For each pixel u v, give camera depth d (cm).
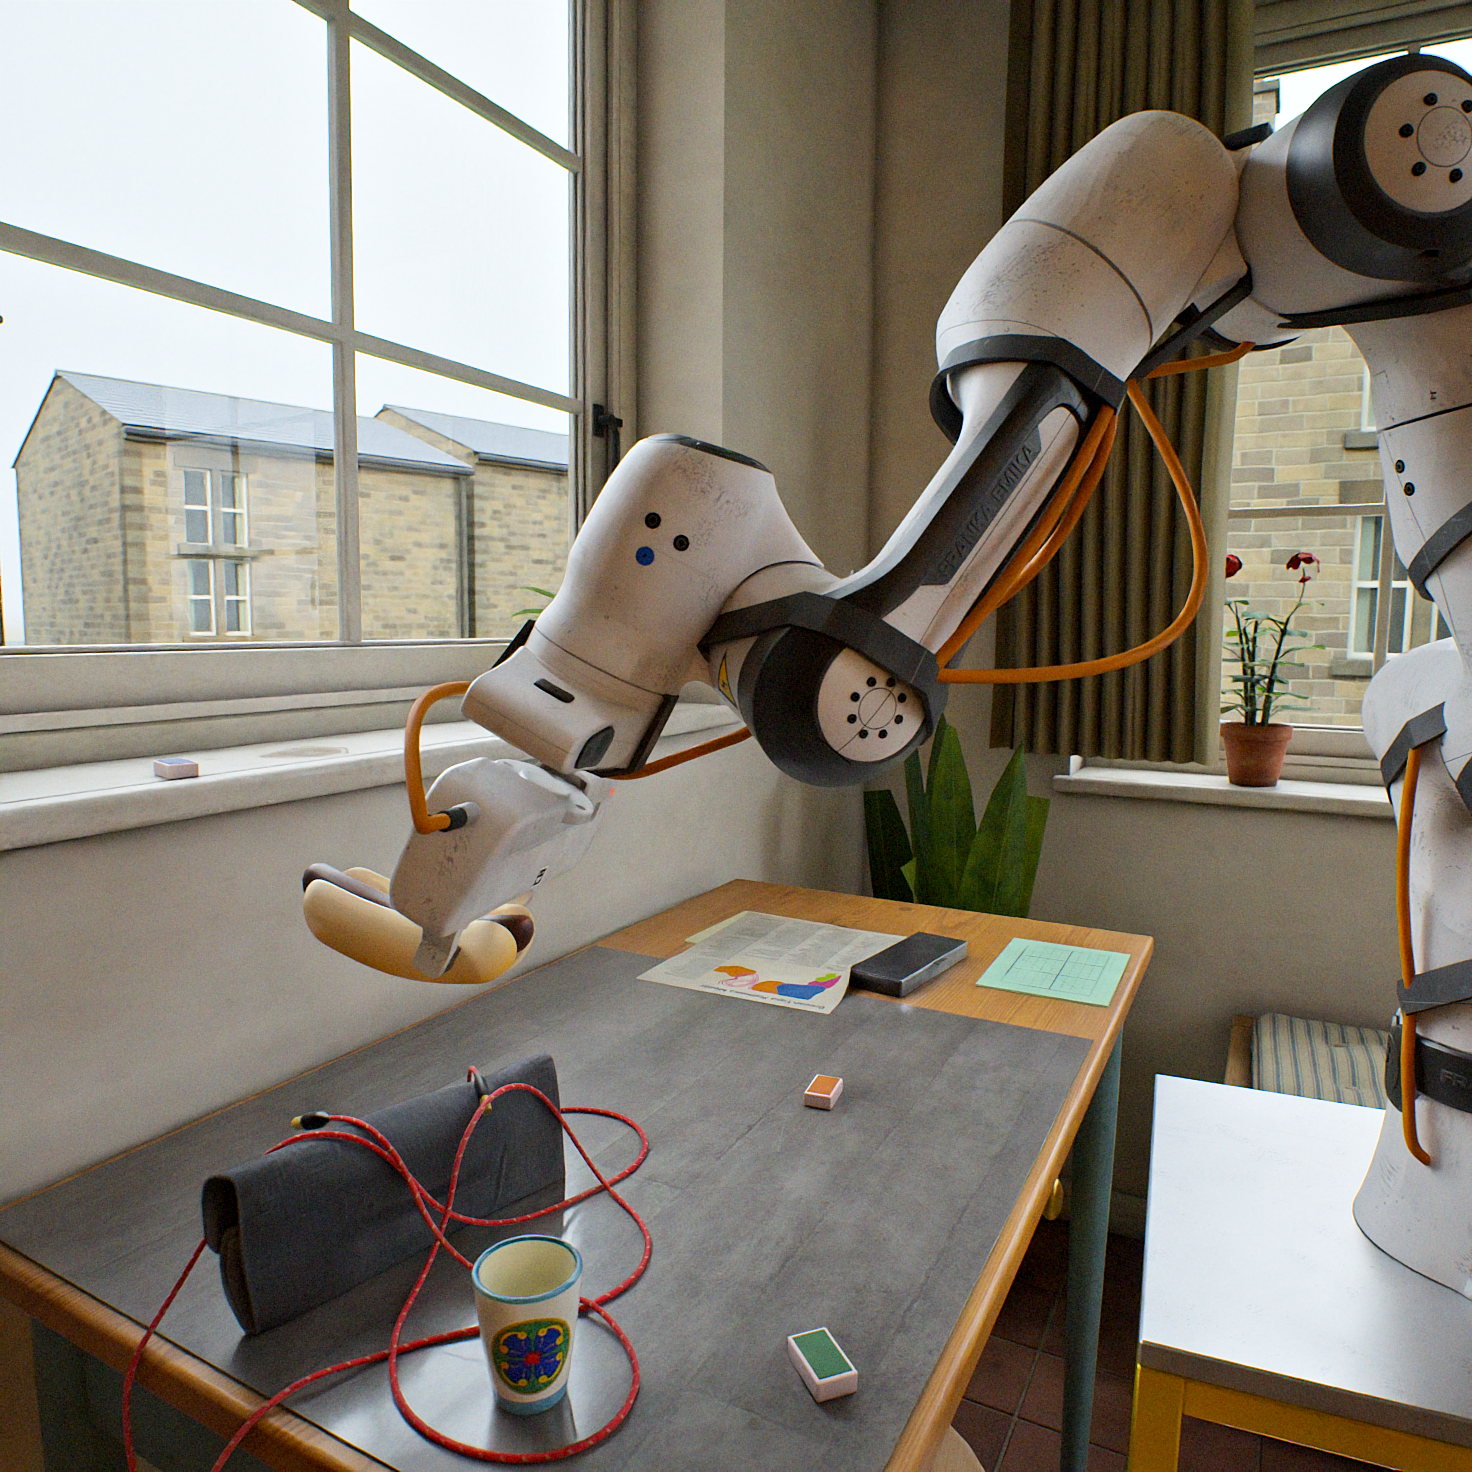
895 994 103.5
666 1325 54.3
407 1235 59.5
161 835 76.9
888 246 194.4
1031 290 53.2
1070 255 53.3
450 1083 83.0
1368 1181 66.9
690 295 148.6
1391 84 48.2
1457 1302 58.4
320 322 106.8
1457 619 57.6
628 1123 76.7
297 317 104.3
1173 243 53.7
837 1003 101.1
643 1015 98.0
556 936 120.7
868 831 181.8
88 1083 72.9
